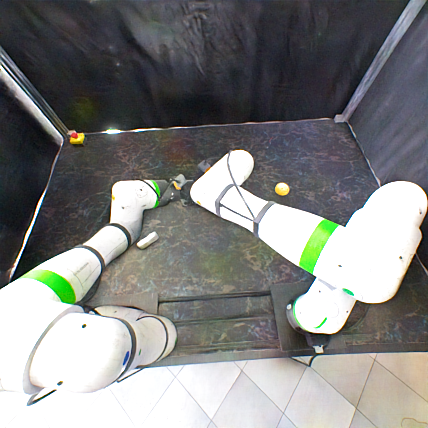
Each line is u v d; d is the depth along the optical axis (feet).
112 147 4.785
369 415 4.460
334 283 1.485
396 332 3.071
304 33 3.586
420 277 3.409
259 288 3.358
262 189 4.209
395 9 3.461
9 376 1.109
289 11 3.347
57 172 4.479
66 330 1.209
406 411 4.499
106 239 2.164
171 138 4.884
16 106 3.821
